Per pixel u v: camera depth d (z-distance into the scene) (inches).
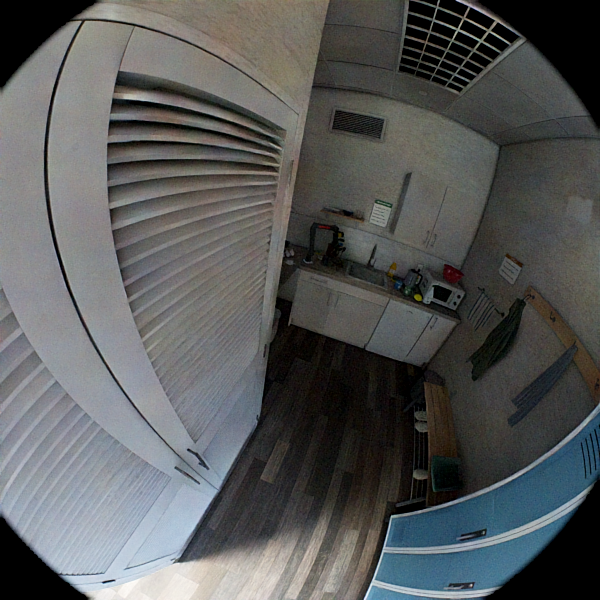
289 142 20.52
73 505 4.51
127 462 10.93
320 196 95.30
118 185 7.24
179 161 10.05
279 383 82.23
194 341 17.36
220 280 18.53
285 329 109.83
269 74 11.51
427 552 16.05
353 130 73.20
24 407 3.60
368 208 90.29
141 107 5.86
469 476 33.20
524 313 37.86
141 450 12.33
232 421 36.13
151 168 8.22
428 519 24.44
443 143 61.08
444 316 77.59
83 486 6.10
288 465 55.45
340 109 68.97
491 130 40.69
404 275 99.21
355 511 42.83
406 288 83.39
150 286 10.96
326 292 94.84
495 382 42.80
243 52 7.83
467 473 34.75
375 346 99.67
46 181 3.54
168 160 9.37
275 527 37.91
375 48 27.33
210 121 10.22
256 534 35.32
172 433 16.72
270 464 55.02
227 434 35.48
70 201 4.79
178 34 3.61
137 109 5.62
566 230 20.31
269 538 34.70
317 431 66.84
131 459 11.32
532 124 17.93
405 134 66.19
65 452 5.50
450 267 84.15
